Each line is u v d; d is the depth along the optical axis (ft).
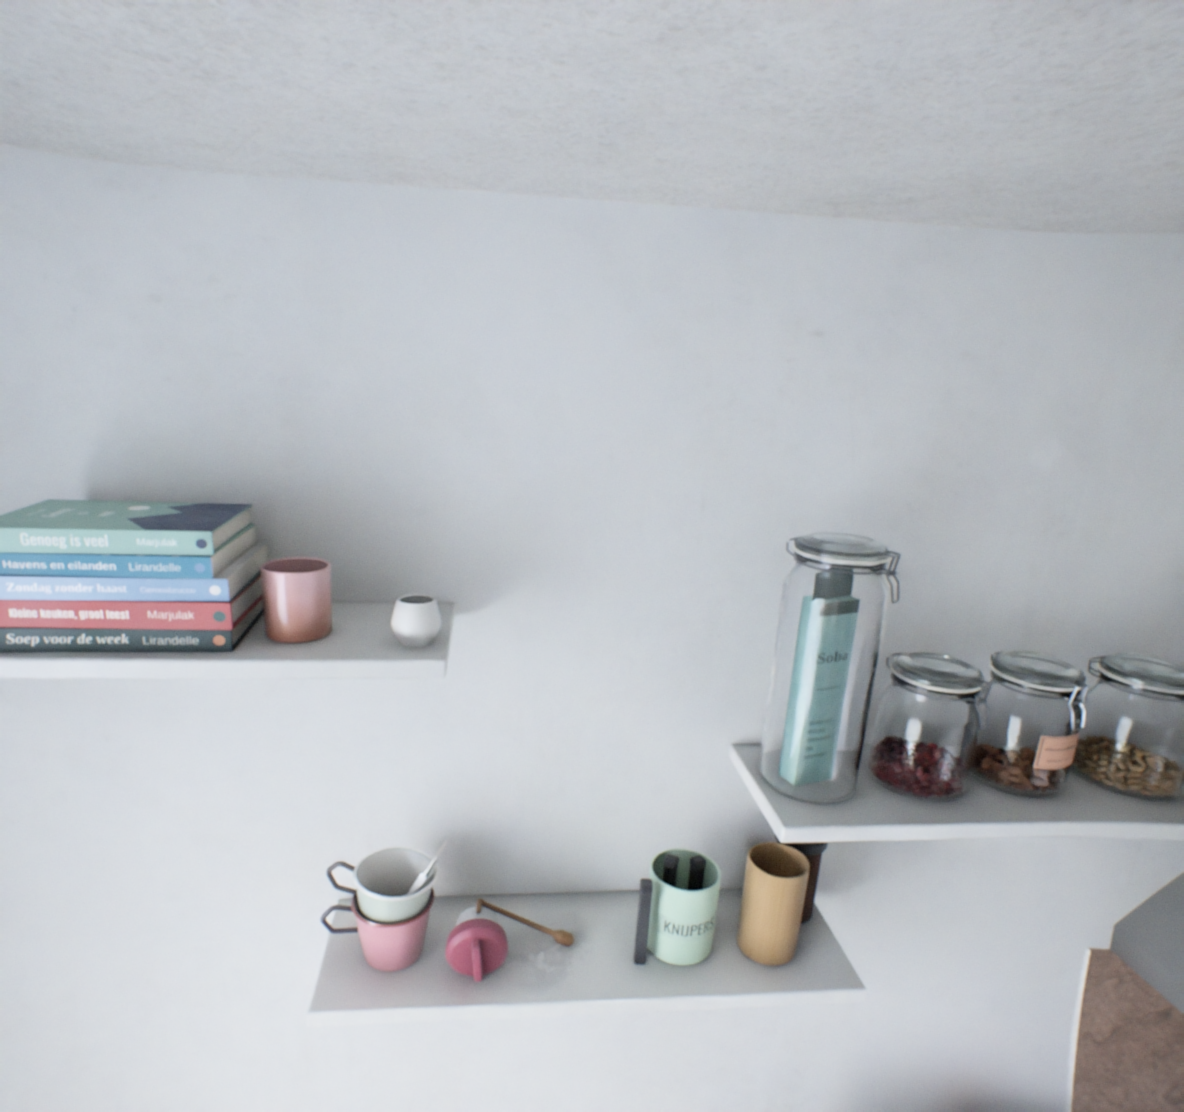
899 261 2.687
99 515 2.330
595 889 3.290
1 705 2.807
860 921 3.483
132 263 2.450
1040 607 3.125
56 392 2.533
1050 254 2.733
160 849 3.032
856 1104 3.787
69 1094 3.288
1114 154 1.849
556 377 2.678
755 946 2.922
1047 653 3.189
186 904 3.112
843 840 2.634
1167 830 2.755
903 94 1.463
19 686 2.794
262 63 1.472
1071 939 3.630
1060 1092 3.856
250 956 3.211
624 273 2.606
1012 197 2.230
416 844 3.142
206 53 1.453
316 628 2.402
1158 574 3.137
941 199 2.287
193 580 2.221
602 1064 3.565
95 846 3.001
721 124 1.687
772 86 1.447
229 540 2.376
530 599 2.897
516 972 2.832
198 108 1.774
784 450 2.834
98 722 2.862
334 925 3.021
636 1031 3.531
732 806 3.244
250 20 1.298
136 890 3.072
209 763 2.951
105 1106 3.325
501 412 2.692
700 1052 3.605
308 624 2.380
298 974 3.260
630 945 2.994
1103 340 2.840
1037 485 2.975
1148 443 2.972
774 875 3.056
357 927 2.835
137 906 3.092
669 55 1.326
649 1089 3.636
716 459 2.818
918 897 3.478
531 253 2.559
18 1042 3.196
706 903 2.846
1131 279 2.788
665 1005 2.757
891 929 3.514
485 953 2.759
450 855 3.172
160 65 1.541
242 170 2.360
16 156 2.350
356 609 2.727
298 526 2.733
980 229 2.684
